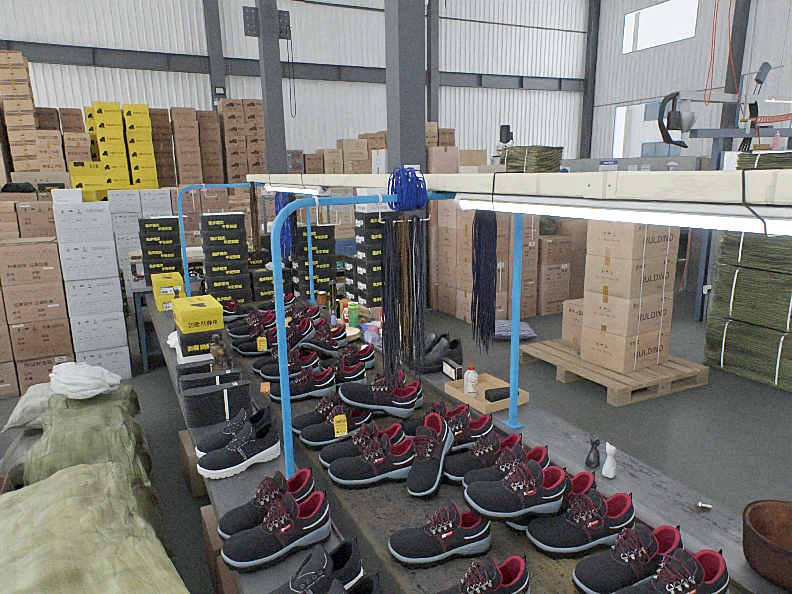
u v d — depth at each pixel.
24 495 1.719
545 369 5.123
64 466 2.644
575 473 1.969
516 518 1.544
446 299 7.109
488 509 1.511
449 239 6.884
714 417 4.112
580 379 4.862
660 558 1.420
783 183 0.957
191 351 2.929
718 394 4.514
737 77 17.776
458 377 2.785
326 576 1.361
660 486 1.886
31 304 4.685
